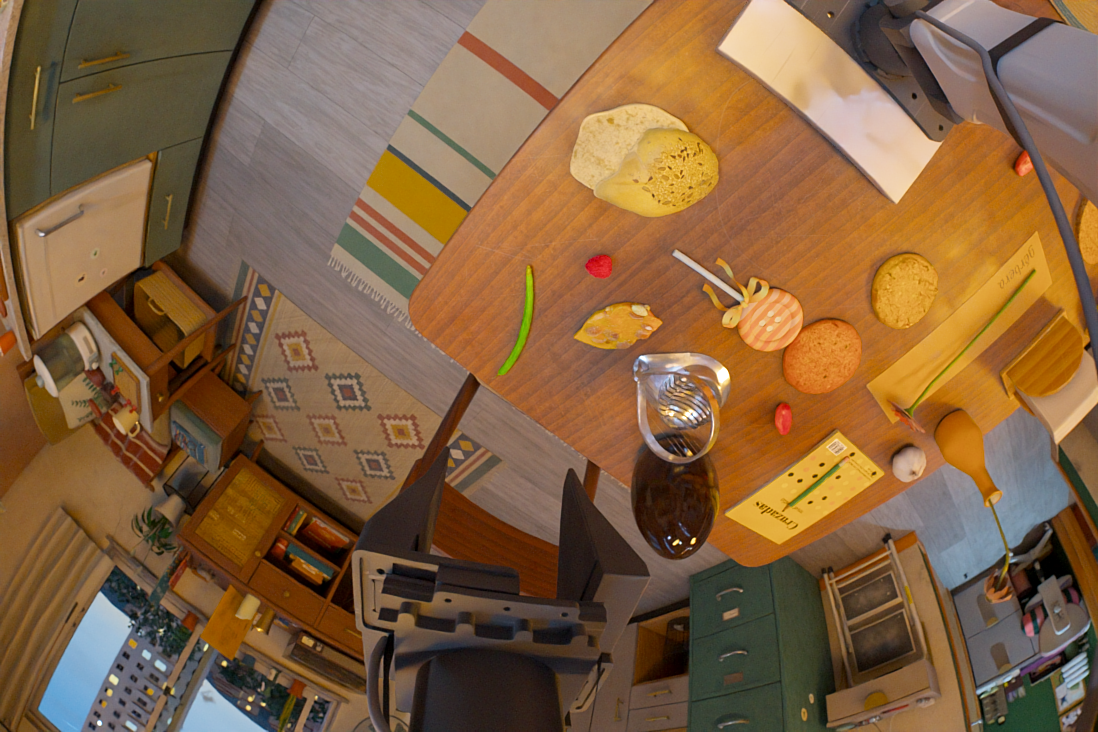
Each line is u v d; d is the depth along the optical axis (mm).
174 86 730
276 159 1135
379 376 1577
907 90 239
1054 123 59
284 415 1841
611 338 452
